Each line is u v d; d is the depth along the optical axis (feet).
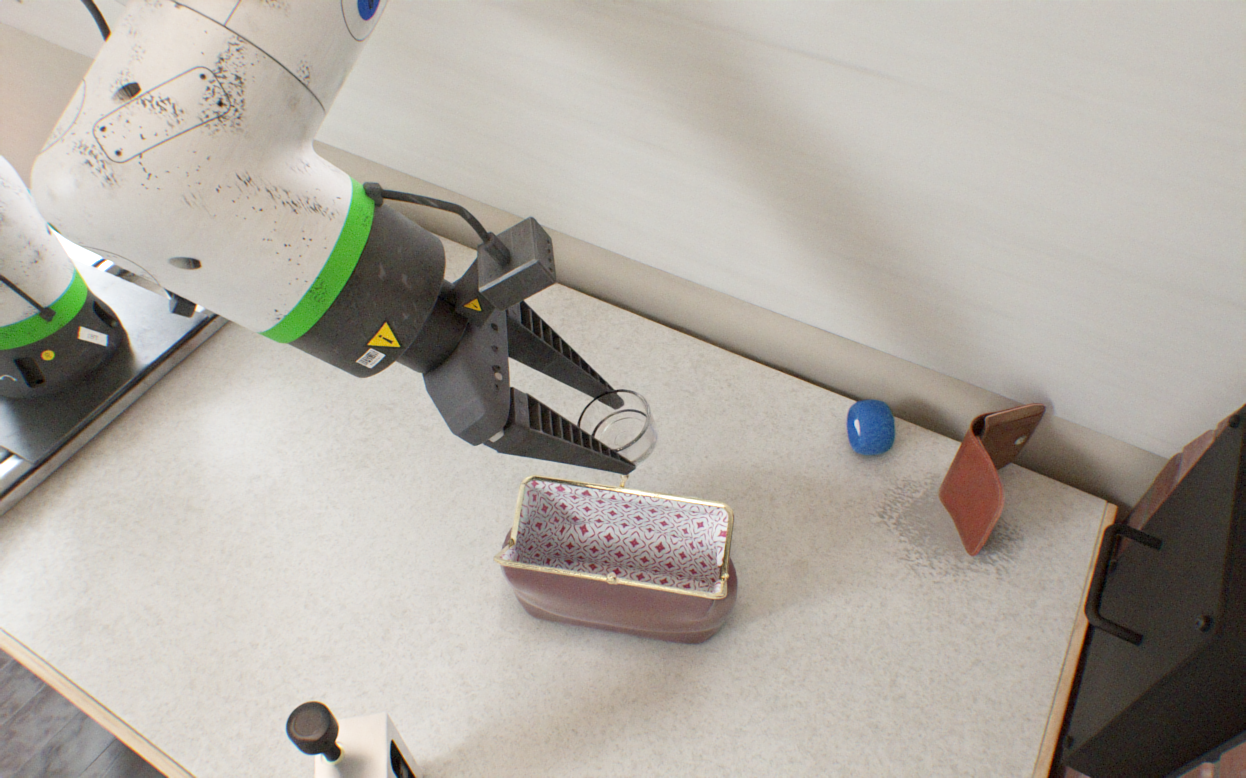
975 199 1.998
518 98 2.641
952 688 2.489
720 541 2.483
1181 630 1.519
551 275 1.625
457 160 3.372
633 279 3.503
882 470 3.010
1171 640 1.545
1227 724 1.506
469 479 2.993
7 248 2.720
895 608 2.659
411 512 2.904
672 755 2.369
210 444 3.105
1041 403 2.763
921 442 3.092
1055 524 2.857
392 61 2.833
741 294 3.216
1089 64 1.479
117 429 3.153
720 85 2.072
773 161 2.267
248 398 3.251
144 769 5.123
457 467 3.029
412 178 3.820
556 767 2.350
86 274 3.504
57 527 2.870
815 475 2.996
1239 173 1.539
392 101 3.144
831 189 2.257
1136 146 1.599
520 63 2.439
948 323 2.635
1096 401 2.632
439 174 3.623
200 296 1.439
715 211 2.693
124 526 2.873
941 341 2.773
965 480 2.736
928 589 2.702
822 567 2.755
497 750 2.381
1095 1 1.360
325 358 1.611
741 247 2.841
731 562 2.505
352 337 1.550
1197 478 1.803
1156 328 2.113
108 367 3.153
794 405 3.212
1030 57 1.531
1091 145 1.655
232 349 3.424
